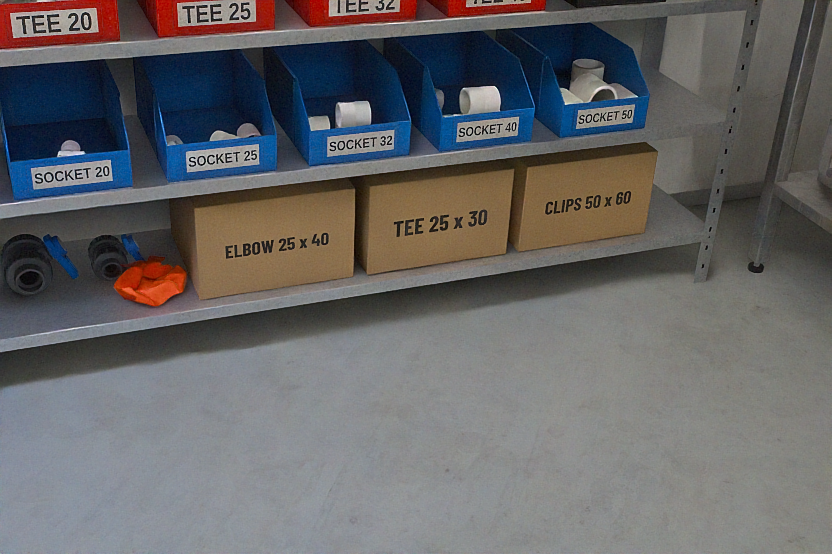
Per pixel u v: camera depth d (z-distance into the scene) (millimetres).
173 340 2417
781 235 2989
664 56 2844
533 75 2470
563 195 2509
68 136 2273
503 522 1976
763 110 3052
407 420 2215
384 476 2067
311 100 2508
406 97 2437
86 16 1914
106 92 2260
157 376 2301
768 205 2705
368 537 1927
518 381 2349
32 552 1857
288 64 2461
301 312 2540
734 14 2861
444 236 2443
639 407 2291
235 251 2270
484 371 2374
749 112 3037
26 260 2235
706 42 2871
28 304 2251
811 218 2571
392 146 2257
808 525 2009
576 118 2390
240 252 2276
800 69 2533
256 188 2279
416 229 2407
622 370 2403
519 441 2175
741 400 2330
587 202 2543
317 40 2081
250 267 2301
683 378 2388
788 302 2686
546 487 2062
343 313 2545
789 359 2472
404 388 2307
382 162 2259
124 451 2091
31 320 2202
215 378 2305
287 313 2533
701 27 2843
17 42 1895
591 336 2513
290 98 2272
